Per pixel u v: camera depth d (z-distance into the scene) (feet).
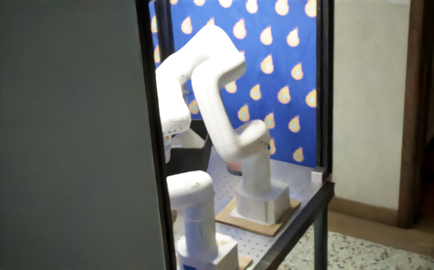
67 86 4.704
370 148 10.360
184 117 6.058
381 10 9.413
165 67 6.699
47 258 5.623
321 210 7.235
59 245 5.473
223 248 6.067
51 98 4.830
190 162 7.245
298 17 7.056
